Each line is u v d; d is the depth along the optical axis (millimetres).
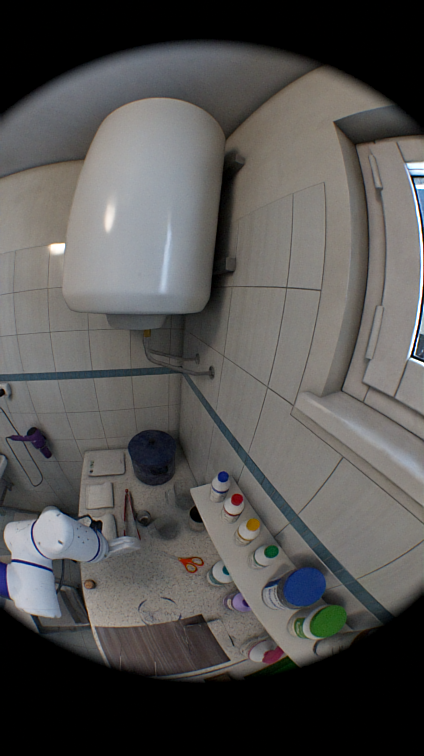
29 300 552
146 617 179
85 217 245
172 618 194
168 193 258
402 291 144
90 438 892
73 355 725
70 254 282
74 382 765
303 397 253
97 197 228
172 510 675
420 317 139
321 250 216
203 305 466
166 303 352
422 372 127
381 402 199
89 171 209
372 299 206
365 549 106
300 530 238
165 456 779
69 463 881
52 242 513
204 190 302
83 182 223
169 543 514
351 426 177
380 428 165
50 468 831
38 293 564
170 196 263
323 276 225
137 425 986
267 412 363
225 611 233
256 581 195
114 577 311
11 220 358
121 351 817
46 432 764
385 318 177
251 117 228
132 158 200
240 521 355
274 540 294
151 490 763
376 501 128
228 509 330
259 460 383
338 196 158
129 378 877
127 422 955
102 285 289
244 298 422
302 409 253
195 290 388
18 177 258
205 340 656
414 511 70
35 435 658
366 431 163
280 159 224
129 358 844
